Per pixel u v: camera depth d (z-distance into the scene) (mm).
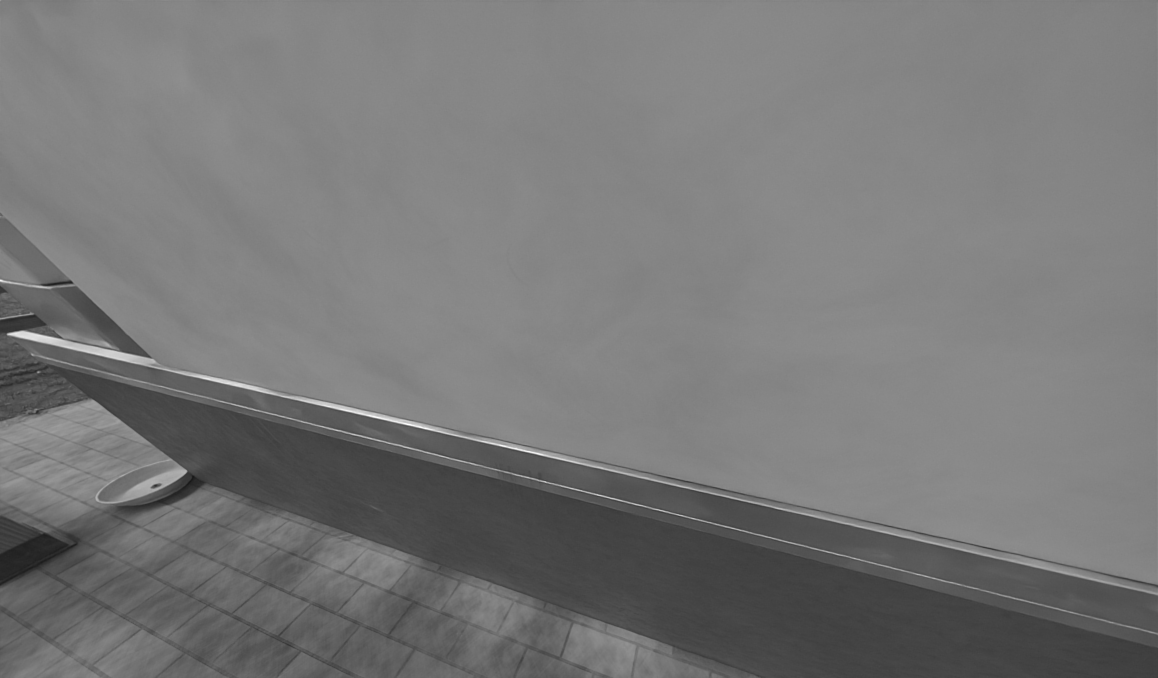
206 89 327
